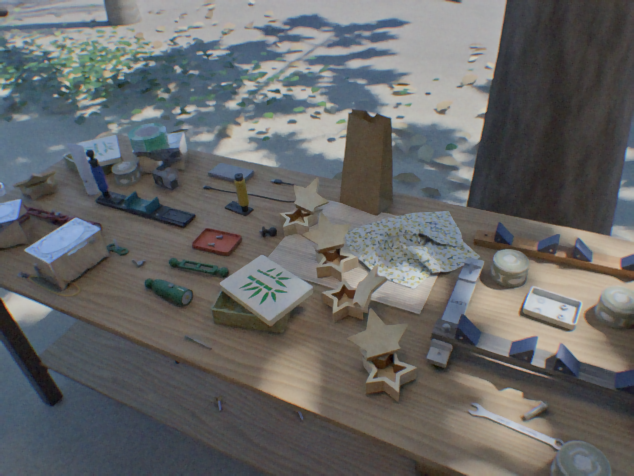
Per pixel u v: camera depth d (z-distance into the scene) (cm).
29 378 191.1
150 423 192.1
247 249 141.3
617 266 123.0
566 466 83.4
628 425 94.0
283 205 156.5
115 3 648.7
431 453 92.5
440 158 324.0
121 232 151.5
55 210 163.2
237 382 108.1
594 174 185.7
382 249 133.7
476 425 96.1
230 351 113.9
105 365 186.9
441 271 127.0
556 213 195.5
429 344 111.5
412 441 94.5
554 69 168.4
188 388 176.6
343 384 105.1
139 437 187.9
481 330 113.5
